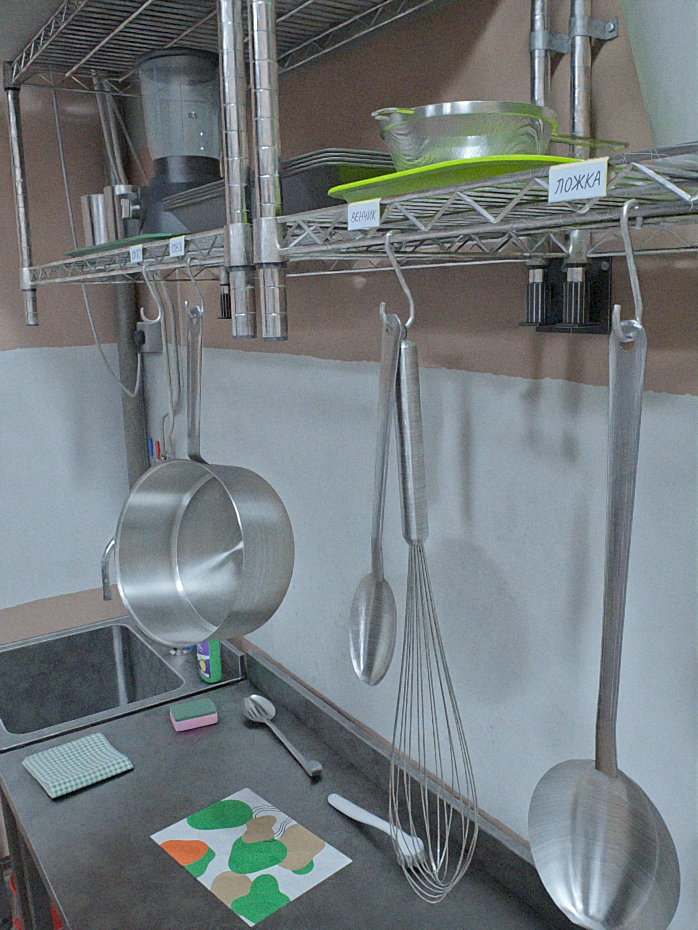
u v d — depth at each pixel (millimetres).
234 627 927
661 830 491
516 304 1145
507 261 1102
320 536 1695
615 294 1003
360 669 674
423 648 1446
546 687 1199
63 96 2205
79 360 2347
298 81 1529
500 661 1278
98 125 2270
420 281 1314
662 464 981
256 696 1859
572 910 537
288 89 1562
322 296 1563
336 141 1453
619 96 956
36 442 2314
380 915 1208
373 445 1489
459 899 1236
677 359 944
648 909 502
